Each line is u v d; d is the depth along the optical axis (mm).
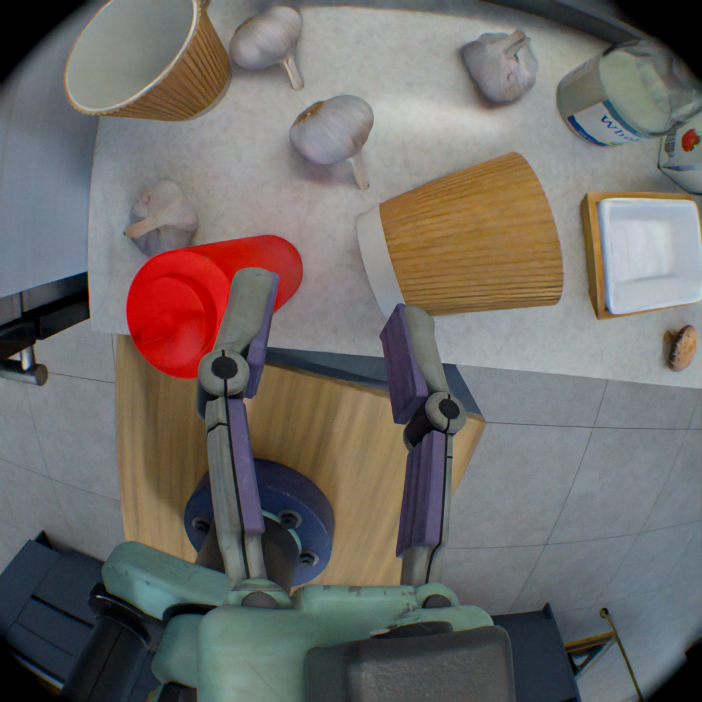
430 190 221
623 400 1293
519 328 311
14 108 155
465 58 223
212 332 153
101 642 232
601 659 2017
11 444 1528
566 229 281
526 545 1533
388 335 129
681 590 1753
